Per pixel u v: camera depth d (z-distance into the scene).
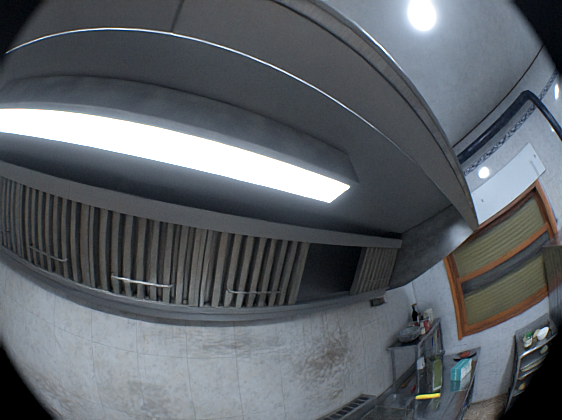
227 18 0.080
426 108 0.140
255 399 0.623
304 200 0.783
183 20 0.074
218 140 0.334
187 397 0.494
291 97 0.393
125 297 0.532
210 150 0.346
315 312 1.085
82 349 0.342
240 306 0.767
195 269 0.673
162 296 0.617
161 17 0.067
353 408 0.661
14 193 0.223
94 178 0.584
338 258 1.410
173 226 0.628
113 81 0.251
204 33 0.086
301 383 0.770
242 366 0.717
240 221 0.736
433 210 1.055
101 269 0.491
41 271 0.313
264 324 0.903
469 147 1.264
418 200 0.892
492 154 1.088
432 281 1.601
